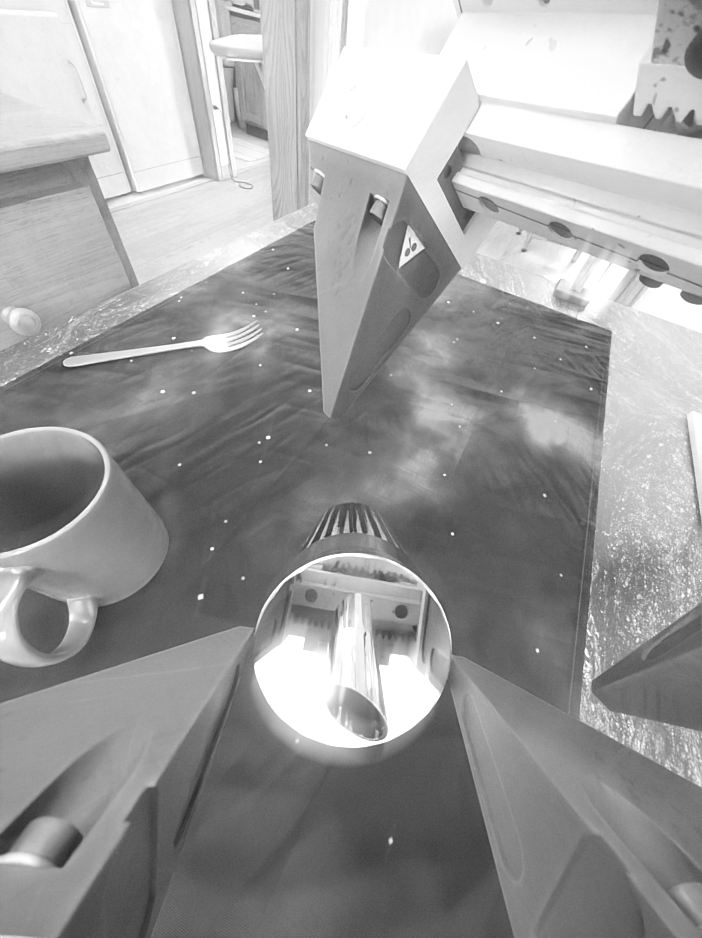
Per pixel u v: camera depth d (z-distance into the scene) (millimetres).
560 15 63
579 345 507
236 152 3214
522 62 67
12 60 1641
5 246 363
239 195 2654
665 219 58
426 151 72
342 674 64
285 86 1123
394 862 180
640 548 316
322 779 195
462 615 258
